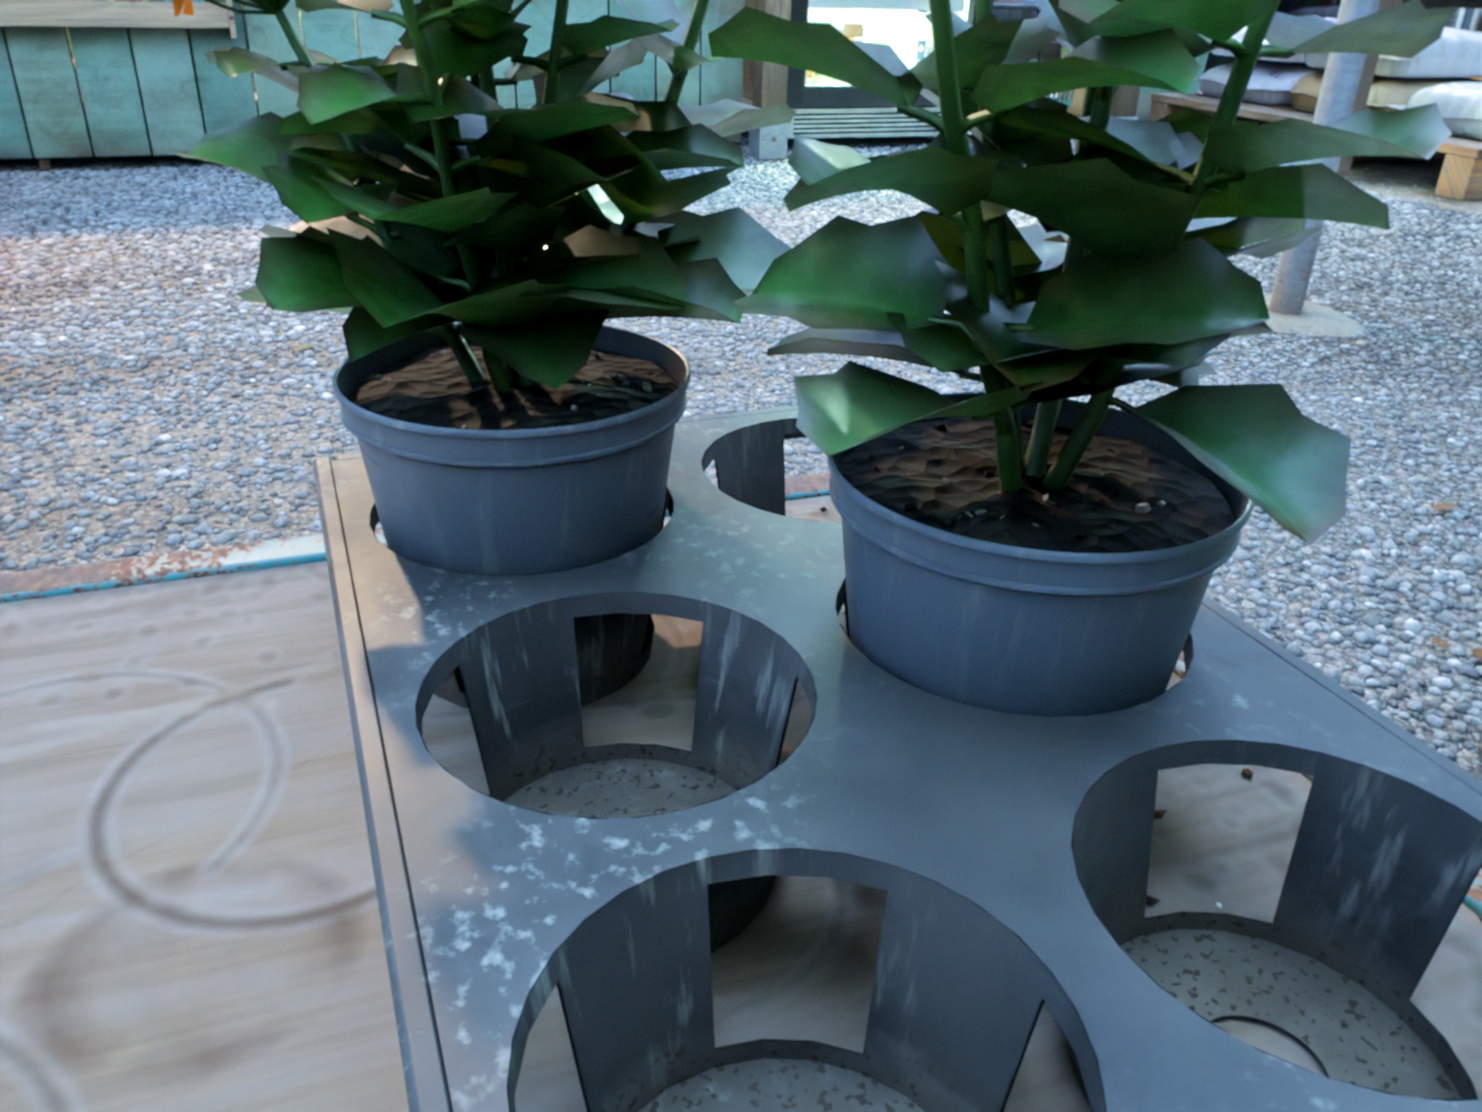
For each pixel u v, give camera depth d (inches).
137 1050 12.47
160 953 13.67
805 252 14.23
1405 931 13.10
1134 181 10.92
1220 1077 9.38
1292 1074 9.42
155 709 18.00
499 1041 9.49
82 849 15.19
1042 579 12.81
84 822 15.66
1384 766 13.13
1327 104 64.94
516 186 15.47
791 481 26.14
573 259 15.58
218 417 51.12
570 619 16.17
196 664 19.14
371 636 14.99
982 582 13.00
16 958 13.55
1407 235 94.03
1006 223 13.86
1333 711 14.08
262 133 16.94
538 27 110.25
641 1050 11.67
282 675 18.93
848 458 15.82
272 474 45.83
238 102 104.39
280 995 13.18
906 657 14.43
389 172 15.85
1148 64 9.59
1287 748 13.44
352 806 16.10
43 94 99.06
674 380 18.46
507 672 15.79
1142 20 11.20
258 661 19.28
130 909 14.28
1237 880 15.29
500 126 13.87
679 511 18.62
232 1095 12.02
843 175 10.13
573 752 16.77
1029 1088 12.37
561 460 15.73
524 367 15.44
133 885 14.64
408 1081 9.19
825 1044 12.38
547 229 15.69
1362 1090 9.30
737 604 16.00
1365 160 130.55
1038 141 14.36
